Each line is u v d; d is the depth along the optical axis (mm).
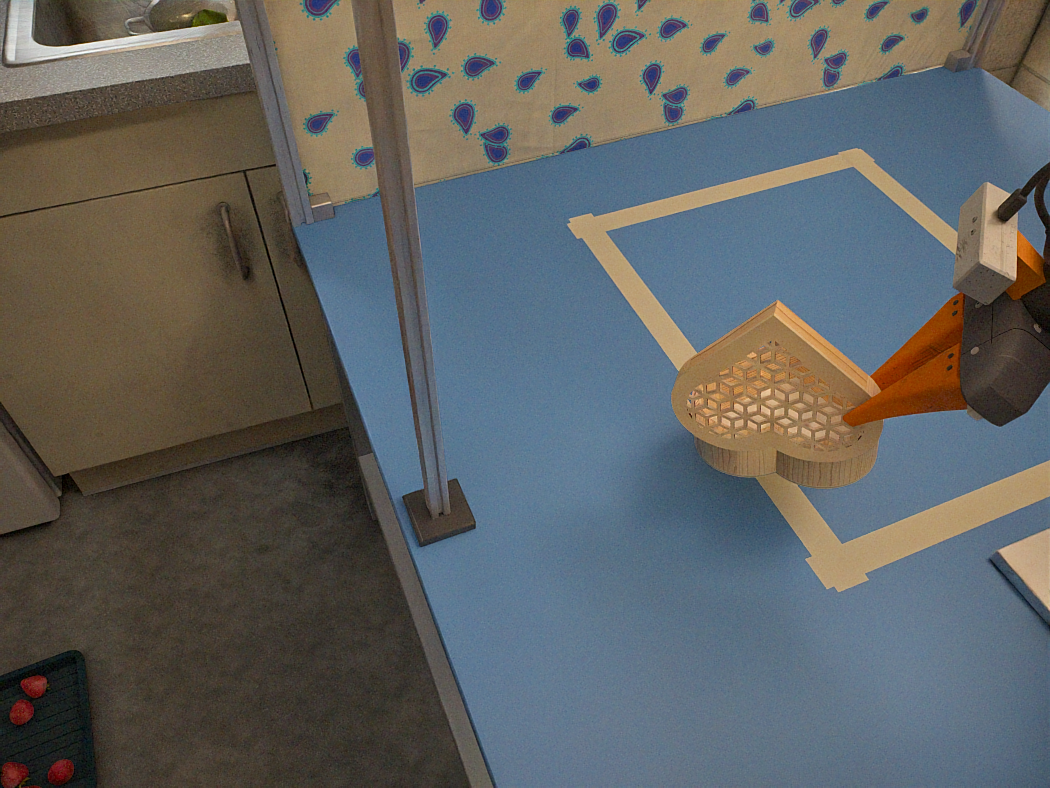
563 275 1099
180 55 1139
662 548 826
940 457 901
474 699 727
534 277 1096
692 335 1025
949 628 771
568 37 1151
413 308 629
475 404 950
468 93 1154
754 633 767
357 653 1523
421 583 807
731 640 763
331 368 1641
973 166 1266
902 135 1323
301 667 1506
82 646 1532
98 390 1485
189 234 1325
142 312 1399
